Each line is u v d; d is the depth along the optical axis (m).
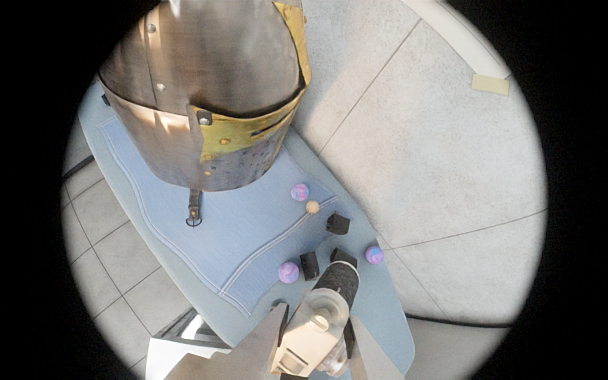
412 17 0.227
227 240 0.369
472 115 0.247
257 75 0.178
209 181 0.313
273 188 0.430
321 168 0.488
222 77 0.163
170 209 0.354
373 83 0.320
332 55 0.340
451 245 0.386
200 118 0.180
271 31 0.159
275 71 0.189
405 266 0.525
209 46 0.139
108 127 0.357
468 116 0.251
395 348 0.402
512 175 0.246
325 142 0.478
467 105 0.244
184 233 0.349
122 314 0.874
